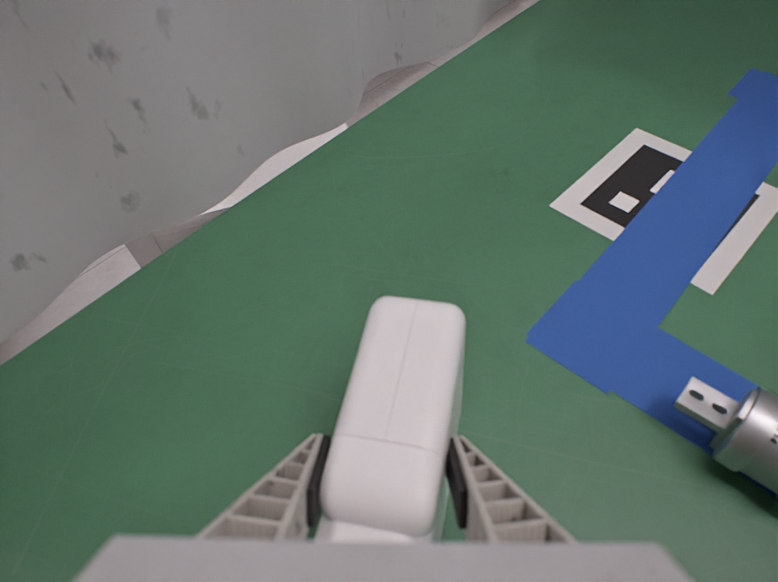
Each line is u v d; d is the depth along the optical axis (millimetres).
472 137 313
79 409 223
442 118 327
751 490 182
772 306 226
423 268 255
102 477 203
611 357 217
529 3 2287
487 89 343
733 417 176
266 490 123
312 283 255
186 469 203
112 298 259
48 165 235
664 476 187
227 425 213
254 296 253
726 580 166
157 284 262
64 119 227
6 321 245
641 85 332
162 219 282
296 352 232
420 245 264
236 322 244
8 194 227
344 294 249
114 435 214
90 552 187
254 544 61
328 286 253
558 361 218
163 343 240
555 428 201
